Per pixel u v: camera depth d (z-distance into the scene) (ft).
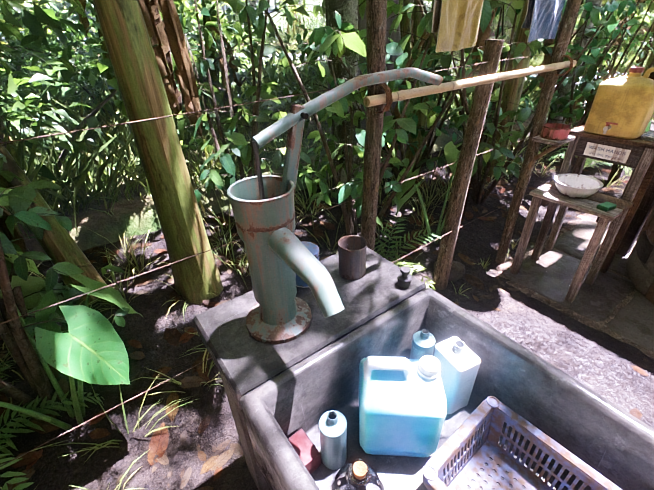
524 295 6.954
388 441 2.557
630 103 5.694
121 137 10.823
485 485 2.512
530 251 8.244
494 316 6.490
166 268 7.246
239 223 2.340
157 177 5.289
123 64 4.454
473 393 3.142
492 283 7.302
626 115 5.785
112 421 4.857
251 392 2.411
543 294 6.938
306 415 2.791
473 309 6.665
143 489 4.225
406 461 2.676
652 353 5.663
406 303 3.123
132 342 5.813
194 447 4.631
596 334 6.046
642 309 6.494
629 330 6.074
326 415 2.508
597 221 6.017
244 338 2.833
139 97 4.669
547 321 6.341
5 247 3.701
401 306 3.092
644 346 5.777
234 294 6.796
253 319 2.916
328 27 6.682
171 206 5.557
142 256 7.508
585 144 6.387
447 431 2.861
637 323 6.205
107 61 13.453
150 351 5.726
